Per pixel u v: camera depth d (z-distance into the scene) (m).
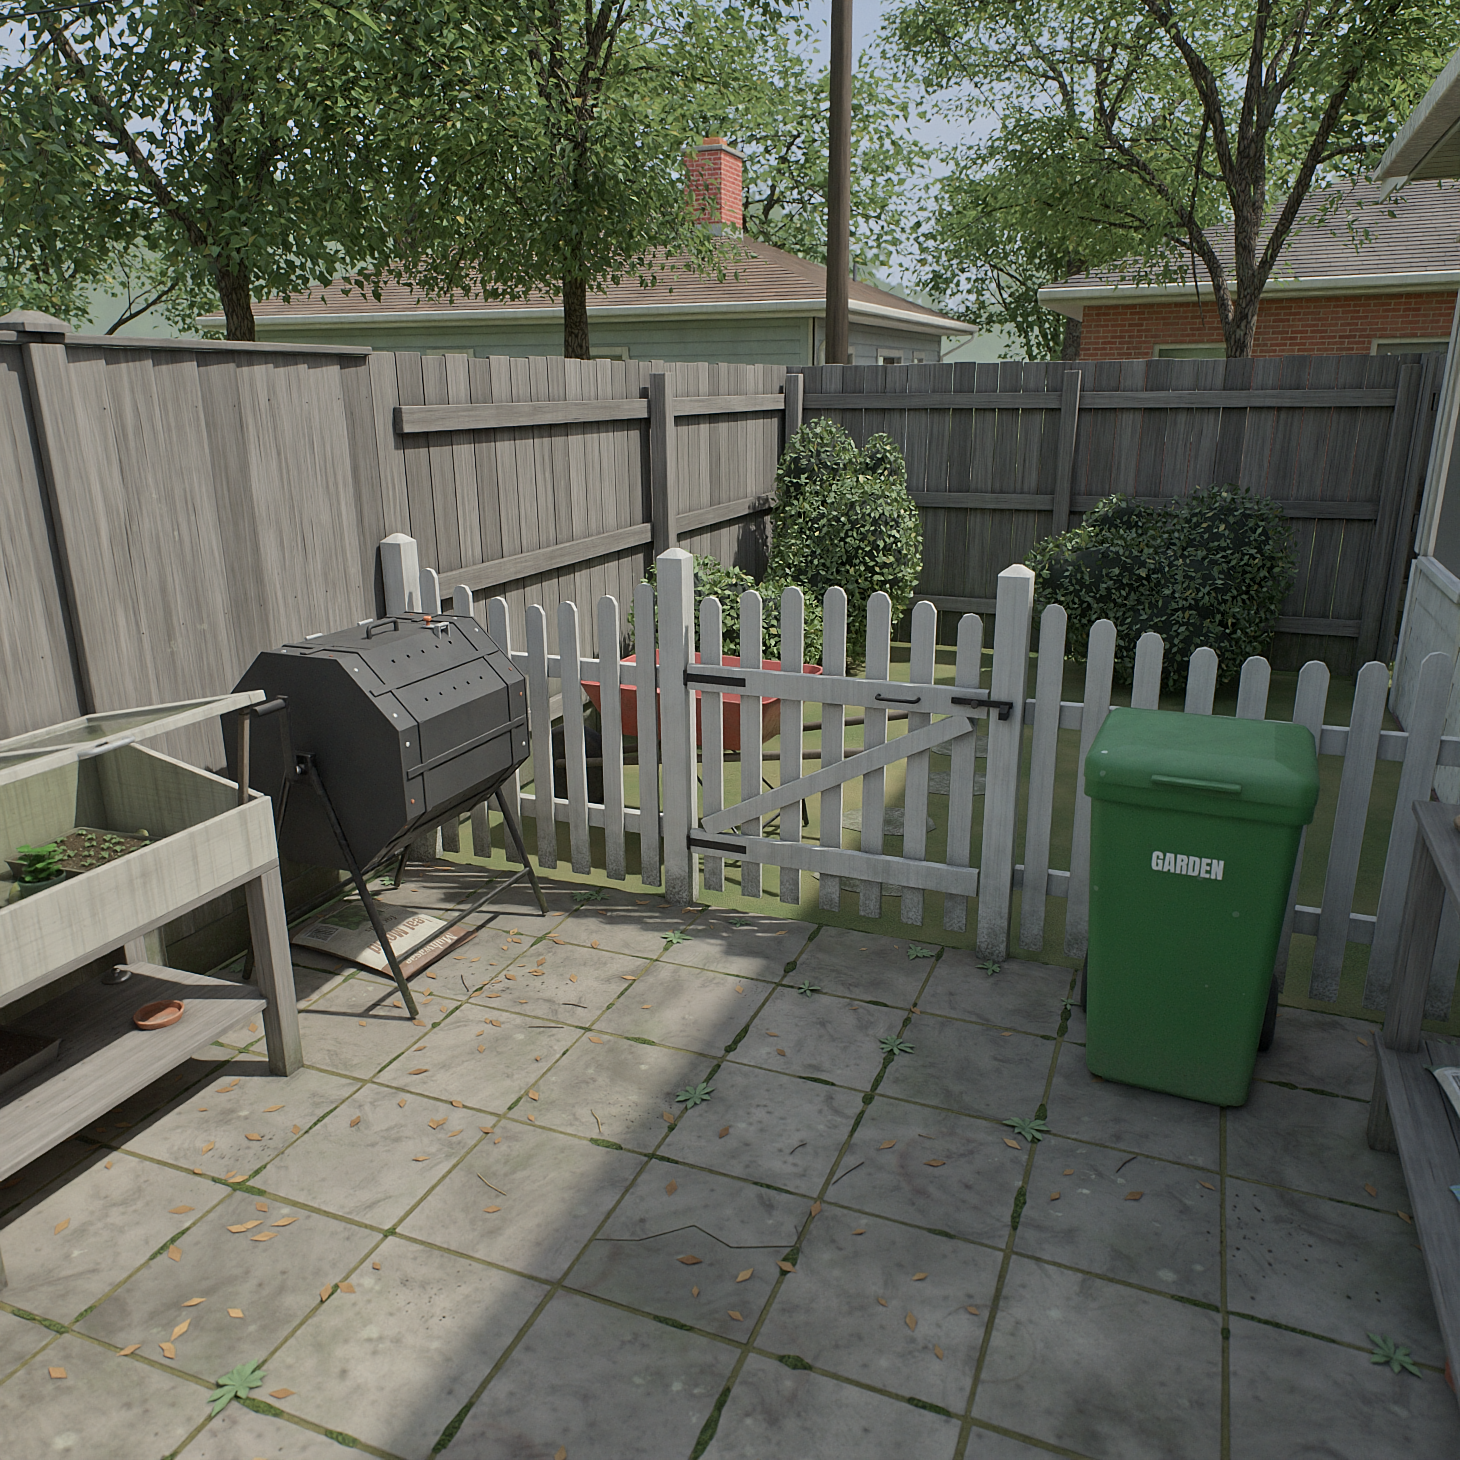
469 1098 2.844
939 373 7.102
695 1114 2.774
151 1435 1.957
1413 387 6.103
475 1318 2.182
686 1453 1.908
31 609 2.820
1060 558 6.431
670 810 3.791
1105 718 2.951
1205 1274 2.280
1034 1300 2.215
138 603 3.095
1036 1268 2.294
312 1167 2.603
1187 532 6.235
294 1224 2.429
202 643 3.312
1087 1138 2.682
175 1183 2.560
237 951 3.549
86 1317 2.202
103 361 2.931
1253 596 6.336
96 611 2.940
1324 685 2.982
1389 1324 2.165
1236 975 2.648
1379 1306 2.206
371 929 3.587
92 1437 1.956
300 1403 2.009
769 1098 2.834
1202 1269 2.293
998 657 3.243
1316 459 6.467
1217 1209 2.456
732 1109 2.792
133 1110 2.818
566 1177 2.561
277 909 2.844
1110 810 2.638
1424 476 7.802
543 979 3.407
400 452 4.011
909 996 3.299
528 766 5.002
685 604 3.590
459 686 3.294
